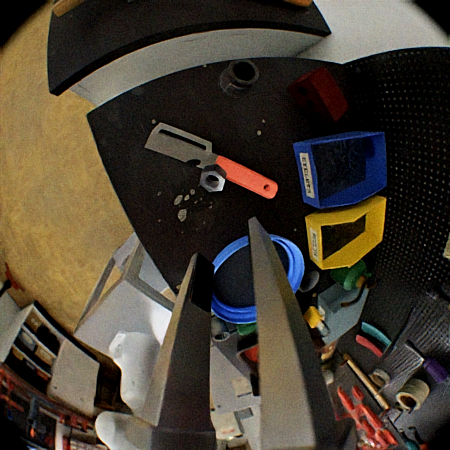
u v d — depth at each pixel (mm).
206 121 199
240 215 263
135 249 548
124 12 83
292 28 162
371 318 395
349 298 351
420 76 74
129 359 390
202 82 175
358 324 470
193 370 55
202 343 67
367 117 223
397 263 274
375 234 301
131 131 178
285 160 247
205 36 169
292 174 259
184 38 159
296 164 254
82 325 413
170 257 258
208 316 80
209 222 254
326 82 162
